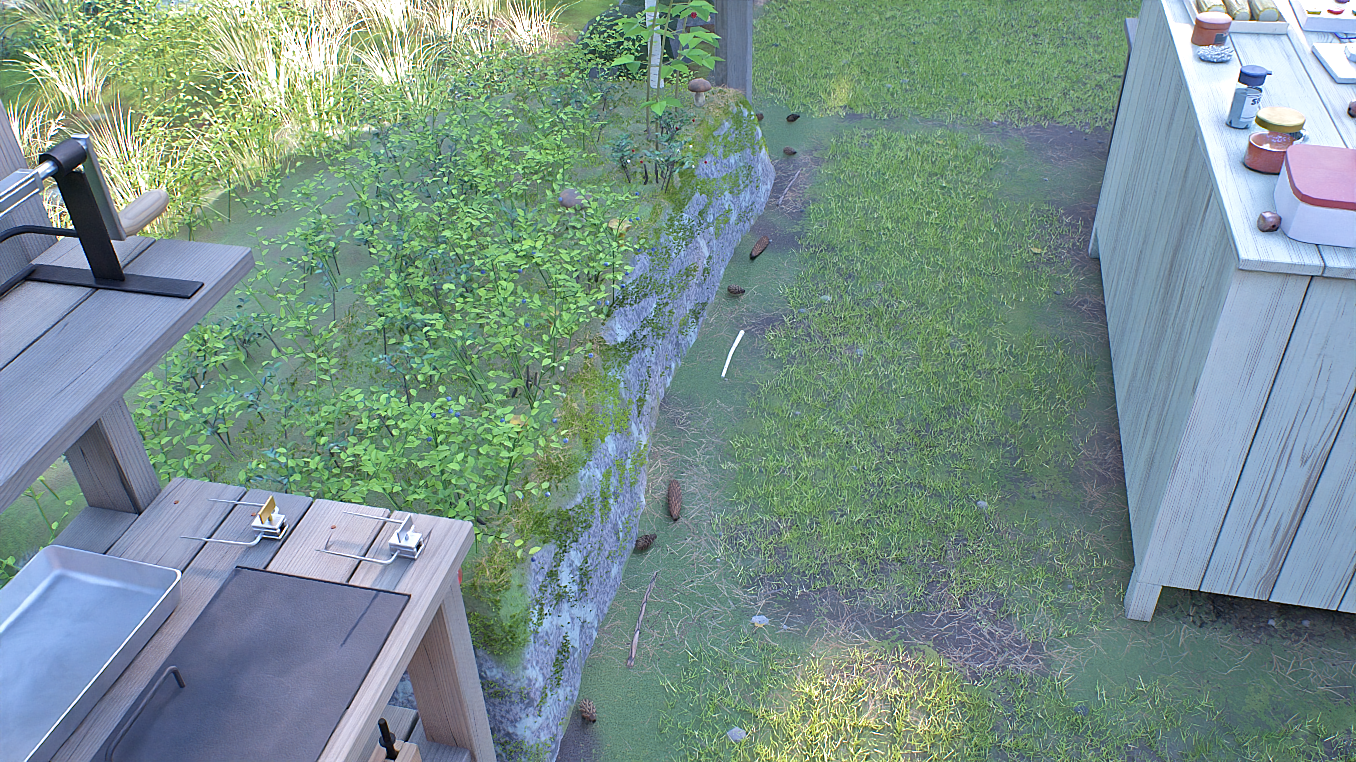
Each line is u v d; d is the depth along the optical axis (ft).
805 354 9.344
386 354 7.723
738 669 6.750
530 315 8.063
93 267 3.380
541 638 6.303
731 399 8.890
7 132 3.390
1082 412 8.620
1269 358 5.702
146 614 3.625
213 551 4.003
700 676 6.739
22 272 3.403
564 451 7.044
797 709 6.529
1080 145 12.316
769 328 9.670
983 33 15.127
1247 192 5.884
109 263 3.354
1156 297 7.218
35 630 3.720
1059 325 9.567
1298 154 5.666
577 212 8.836
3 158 3.387
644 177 9.556
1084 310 9.738
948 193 11.526
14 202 2.977
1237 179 6.003
